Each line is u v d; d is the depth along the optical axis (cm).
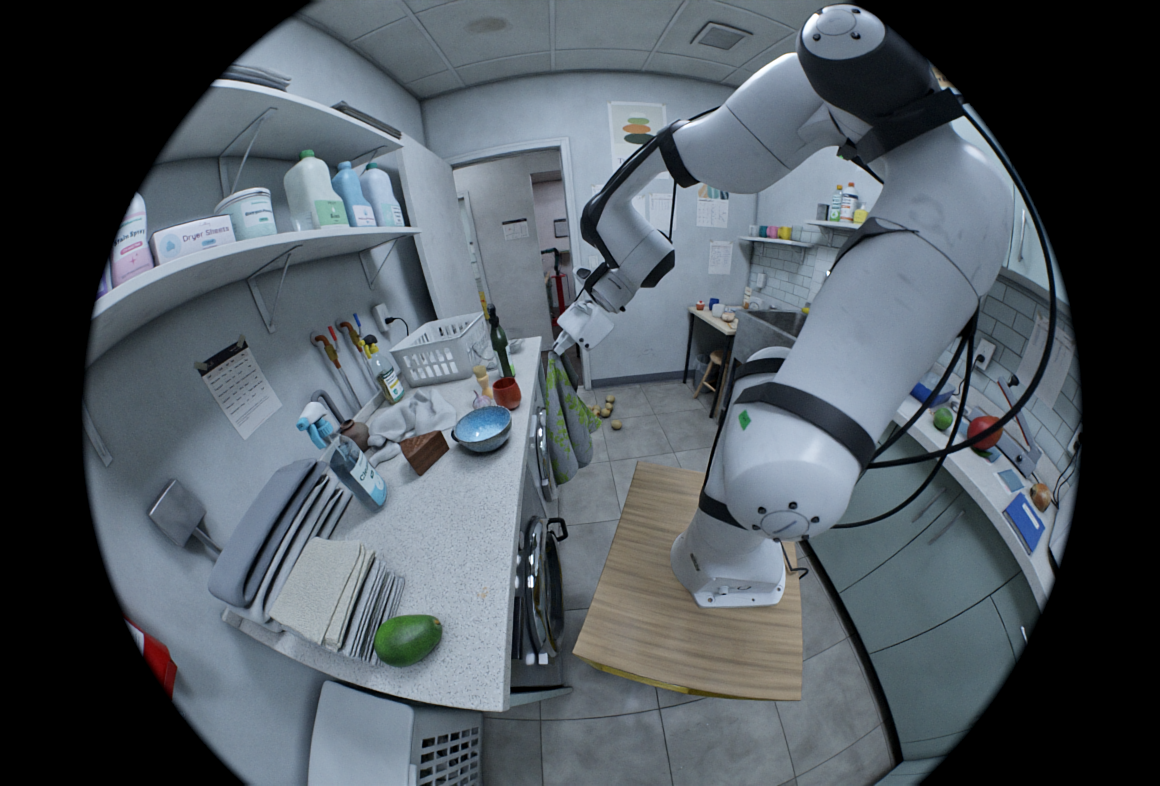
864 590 65.5
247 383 41.0
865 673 52.7
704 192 155.1
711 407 199.2
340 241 52.8
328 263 66.8
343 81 39.9
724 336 230.3
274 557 27.7
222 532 29.1
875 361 12.0
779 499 14.9
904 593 47.6
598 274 47.5
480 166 210.8
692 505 53.8
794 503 14.1
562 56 82.9
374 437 57.8
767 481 15.5
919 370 10.7
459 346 85.3
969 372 9.0
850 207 79.8
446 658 26.5
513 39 62.7
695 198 158.2
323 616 20.7
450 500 49.3
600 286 47.8
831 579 84.3
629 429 201.8
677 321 219.6
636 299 206.2
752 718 56.8
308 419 32.8
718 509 29.3
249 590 20.7
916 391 58.1
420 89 86.3
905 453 55.2
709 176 22.7
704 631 33.8
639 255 38.0
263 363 45.9
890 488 60.8
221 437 33.1
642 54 80.7
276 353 50.1
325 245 49.5
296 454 55.8
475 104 108.2
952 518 36.1
